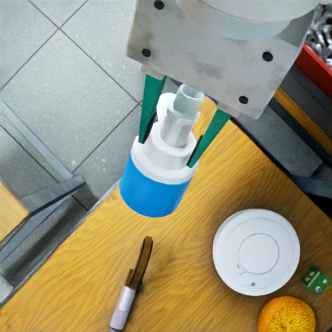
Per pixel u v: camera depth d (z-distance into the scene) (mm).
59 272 700
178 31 318
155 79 382
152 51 343
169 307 706
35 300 701
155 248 703
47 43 1502
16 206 715
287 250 674
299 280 711
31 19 1499
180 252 705
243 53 310
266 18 256
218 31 281
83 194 1517
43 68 1504
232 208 705
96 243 701
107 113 1513
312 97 576
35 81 1504
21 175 1511
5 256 1384
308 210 708
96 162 1516
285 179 706
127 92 1515
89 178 1517
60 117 1509
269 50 299
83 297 702
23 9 1497
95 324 704
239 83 333
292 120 764
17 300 700
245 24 273
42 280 700
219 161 703
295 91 607
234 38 283
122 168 1519
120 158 1518
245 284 675
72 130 1511
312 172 1333
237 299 709
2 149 1507
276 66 307
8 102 1504
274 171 705
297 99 626
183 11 285
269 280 675
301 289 711
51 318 702
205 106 700
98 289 703
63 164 1399
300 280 708
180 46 328
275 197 706
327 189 1018
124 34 1508
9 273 1517
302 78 573
